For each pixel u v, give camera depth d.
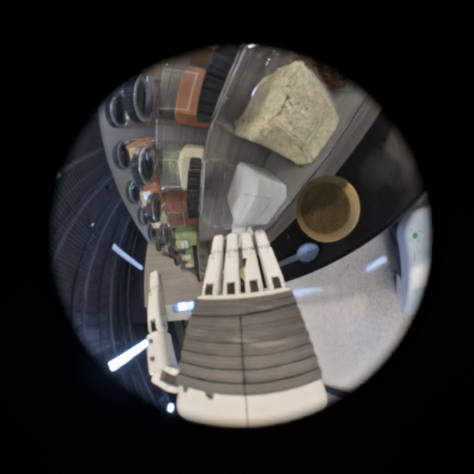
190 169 0.098
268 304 0.054
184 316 3.800
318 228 0.087
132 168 0.114
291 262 0.231
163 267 0.601
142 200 0.269
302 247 0.197
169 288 0.539
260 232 0.132
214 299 0.061
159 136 0.141
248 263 0.097
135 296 3.197
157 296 0.074
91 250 1.375
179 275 0.620
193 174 0.102
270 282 0.077
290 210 0.176
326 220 0.079
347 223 0.060
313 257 0.170
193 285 0.619
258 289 0.074
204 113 0.053
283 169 0.161
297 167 0.134
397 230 0.162
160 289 0.087
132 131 0.127
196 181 0.105
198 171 0.103
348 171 0.094
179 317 3.667
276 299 0.055
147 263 0.560
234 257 0.106
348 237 0.114
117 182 0.226
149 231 0.442
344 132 0.051
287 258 0.228
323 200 0.079
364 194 0.081
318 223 0.087
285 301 0.053
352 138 0.055
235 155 0.171
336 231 0.070
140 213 0.333
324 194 0.076
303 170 0.126
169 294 0.517
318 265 0.166
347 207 0.058
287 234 0.237
